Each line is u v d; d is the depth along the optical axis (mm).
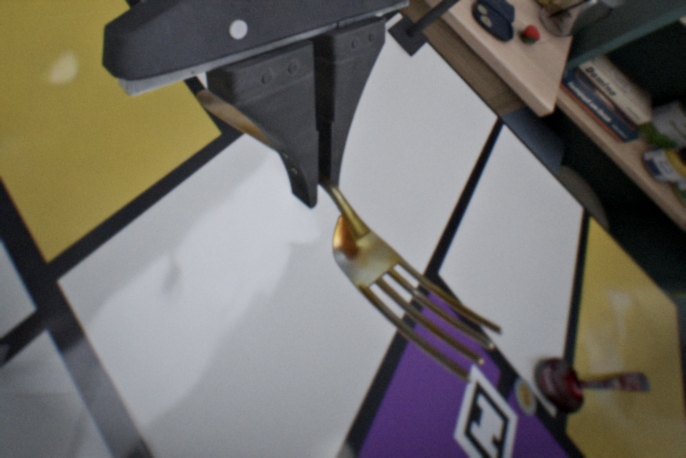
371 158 433
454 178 470
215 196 334
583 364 397
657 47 868
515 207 487
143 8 96
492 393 339
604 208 1106
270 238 334
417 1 697
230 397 261
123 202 301
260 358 281
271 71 116
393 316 108
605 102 810
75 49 356
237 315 291
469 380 90
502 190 495
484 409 328
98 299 261
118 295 267
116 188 305
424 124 503
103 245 280
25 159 290
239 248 318
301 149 134
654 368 434
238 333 284
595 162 1070
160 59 89
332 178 153
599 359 409
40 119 310
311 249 344
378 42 157
